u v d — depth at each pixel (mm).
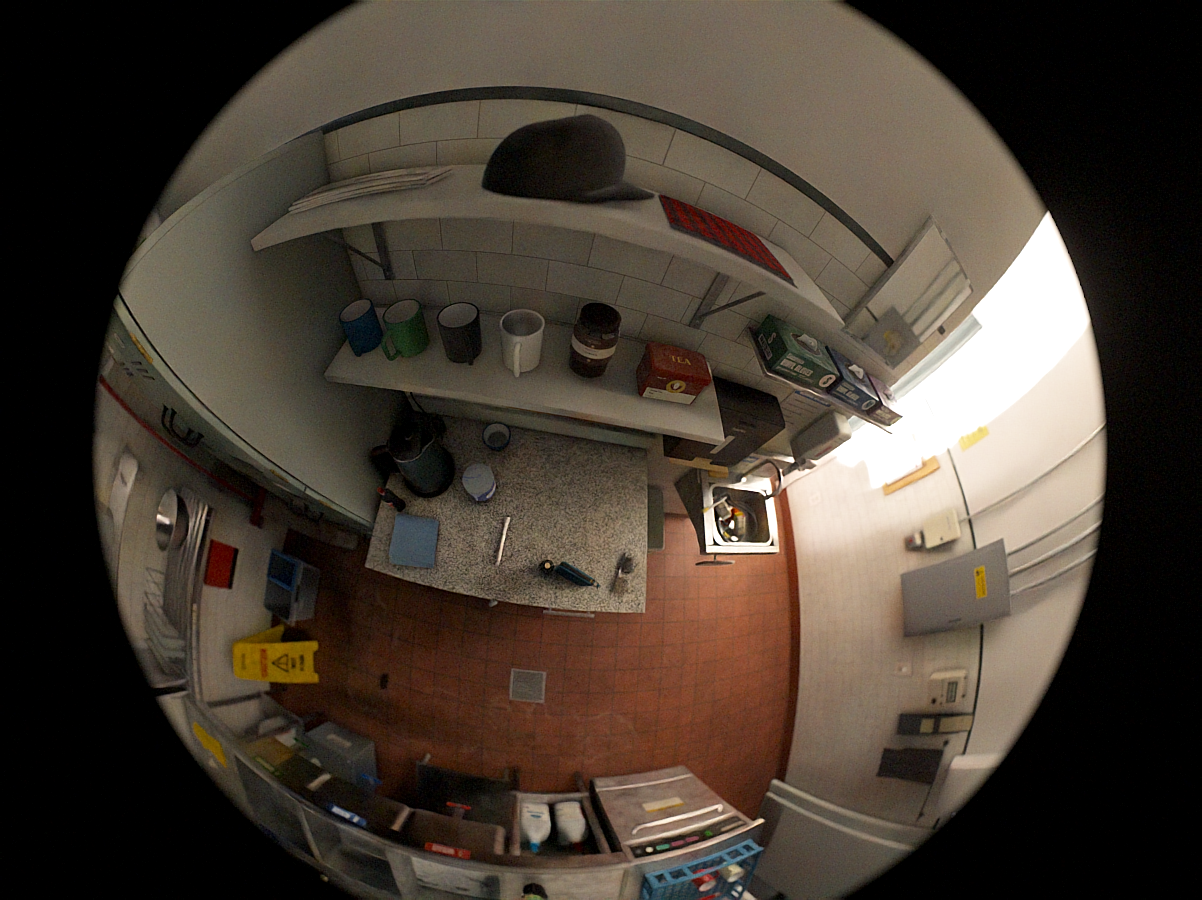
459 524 799
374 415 696
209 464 513
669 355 523
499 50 119
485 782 790
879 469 1288
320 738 535
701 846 339
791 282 273
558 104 218
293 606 870
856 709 848
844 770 613
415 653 1184
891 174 167
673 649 1527
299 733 467
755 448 825
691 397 568
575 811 676
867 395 513
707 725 1287
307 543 1230
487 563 769
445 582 711
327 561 1238
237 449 242
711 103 194
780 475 905
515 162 184
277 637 801
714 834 409
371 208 180
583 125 166
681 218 274
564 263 484
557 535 857
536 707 1209
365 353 474
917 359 495
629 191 234
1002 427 445
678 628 1598
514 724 1126
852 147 168
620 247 449
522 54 133
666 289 521
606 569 841
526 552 812
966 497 654
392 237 391
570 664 1378
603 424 982
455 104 191
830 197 268
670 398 573
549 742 1108
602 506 933
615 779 947
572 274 506
